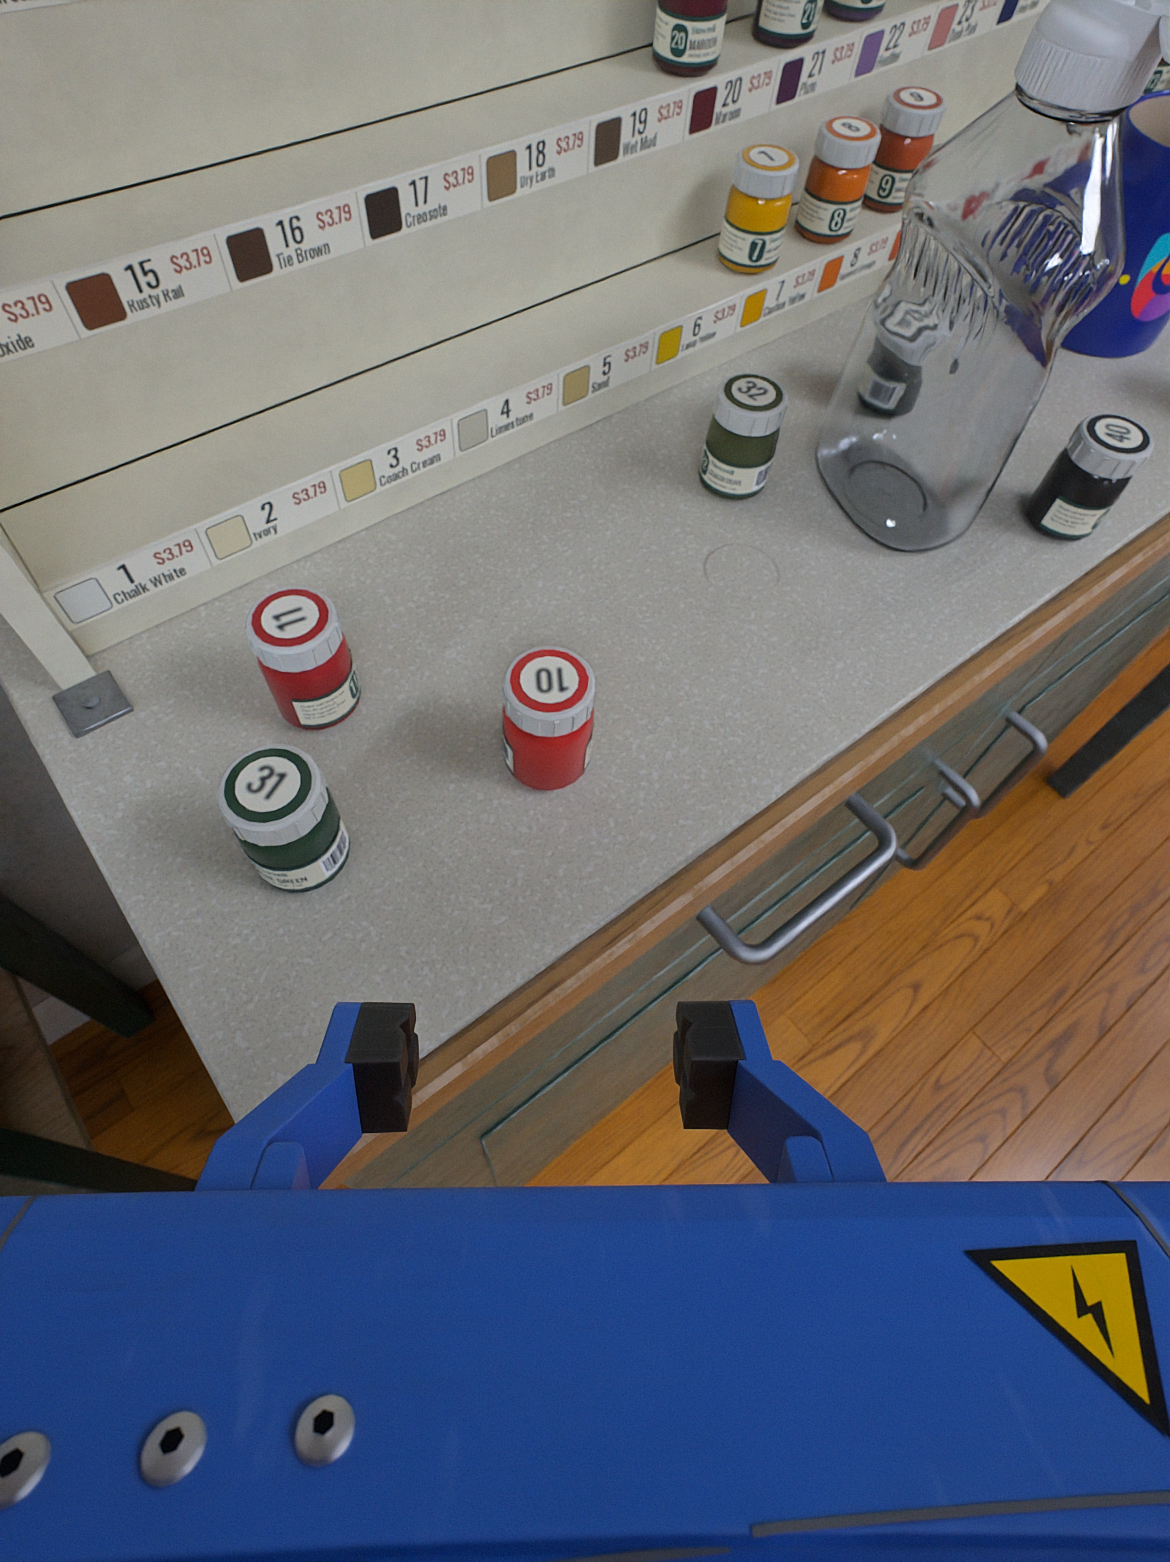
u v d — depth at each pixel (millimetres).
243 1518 82
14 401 331
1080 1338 98
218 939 300
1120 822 1300
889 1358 95
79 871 884
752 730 357
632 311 455
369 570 394
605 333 443
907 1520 83
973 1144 1048
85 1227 107
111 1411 90
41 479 357
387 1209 110
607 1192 114
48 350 325
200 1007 287
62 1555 80
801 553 413
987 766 810
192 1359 94
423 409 404
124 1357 94
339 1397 90
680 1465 86
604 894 316
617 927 309
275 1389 91
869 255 504
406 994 293
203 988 291
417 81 398
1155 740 1388
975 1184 116
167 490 368
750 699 366
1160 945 1197
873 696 370
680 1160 1023
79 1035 1066
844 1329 98
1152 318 491
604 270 466
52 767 333
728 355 488
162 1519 82
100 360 339
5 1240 106
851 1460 87
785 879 519
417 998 292
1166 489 451
